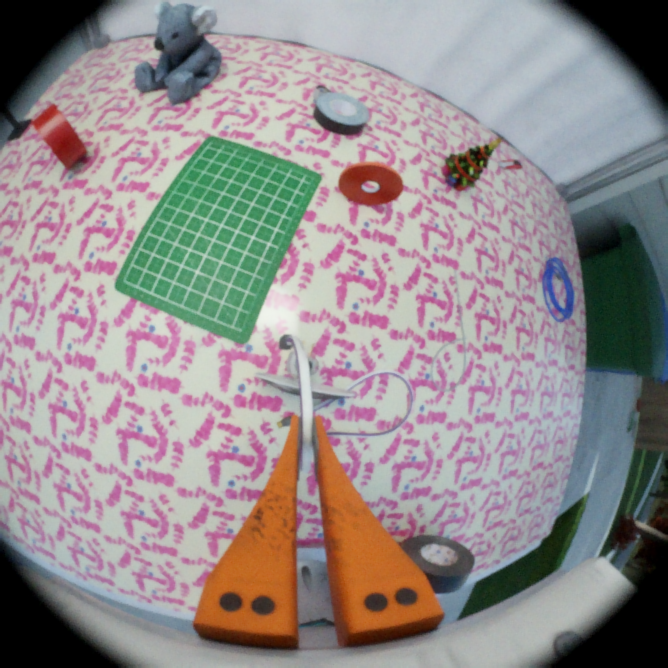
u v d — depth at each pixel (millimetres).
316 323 365
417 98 504
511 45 289
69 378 248
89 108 260
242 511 304
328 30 375
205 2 252
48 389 231
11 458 177
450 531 401
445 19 285
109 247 283
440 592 246
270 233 355
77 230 264
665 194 401
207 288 323
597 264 828
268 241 353
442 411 413
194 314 315
